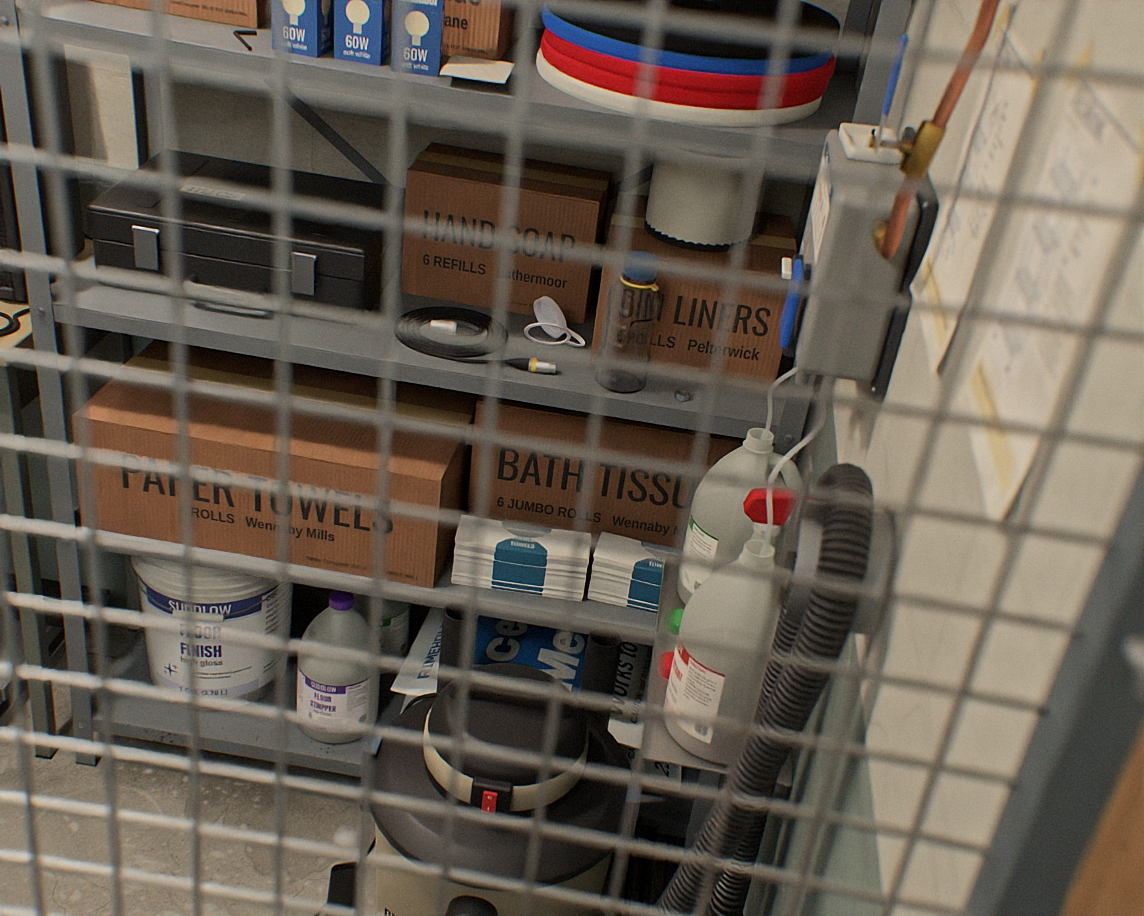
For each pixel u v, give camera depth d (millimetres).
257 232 2023
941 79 1496
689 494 605
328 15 1823
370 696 696
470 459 2381
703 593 1627
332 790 740
